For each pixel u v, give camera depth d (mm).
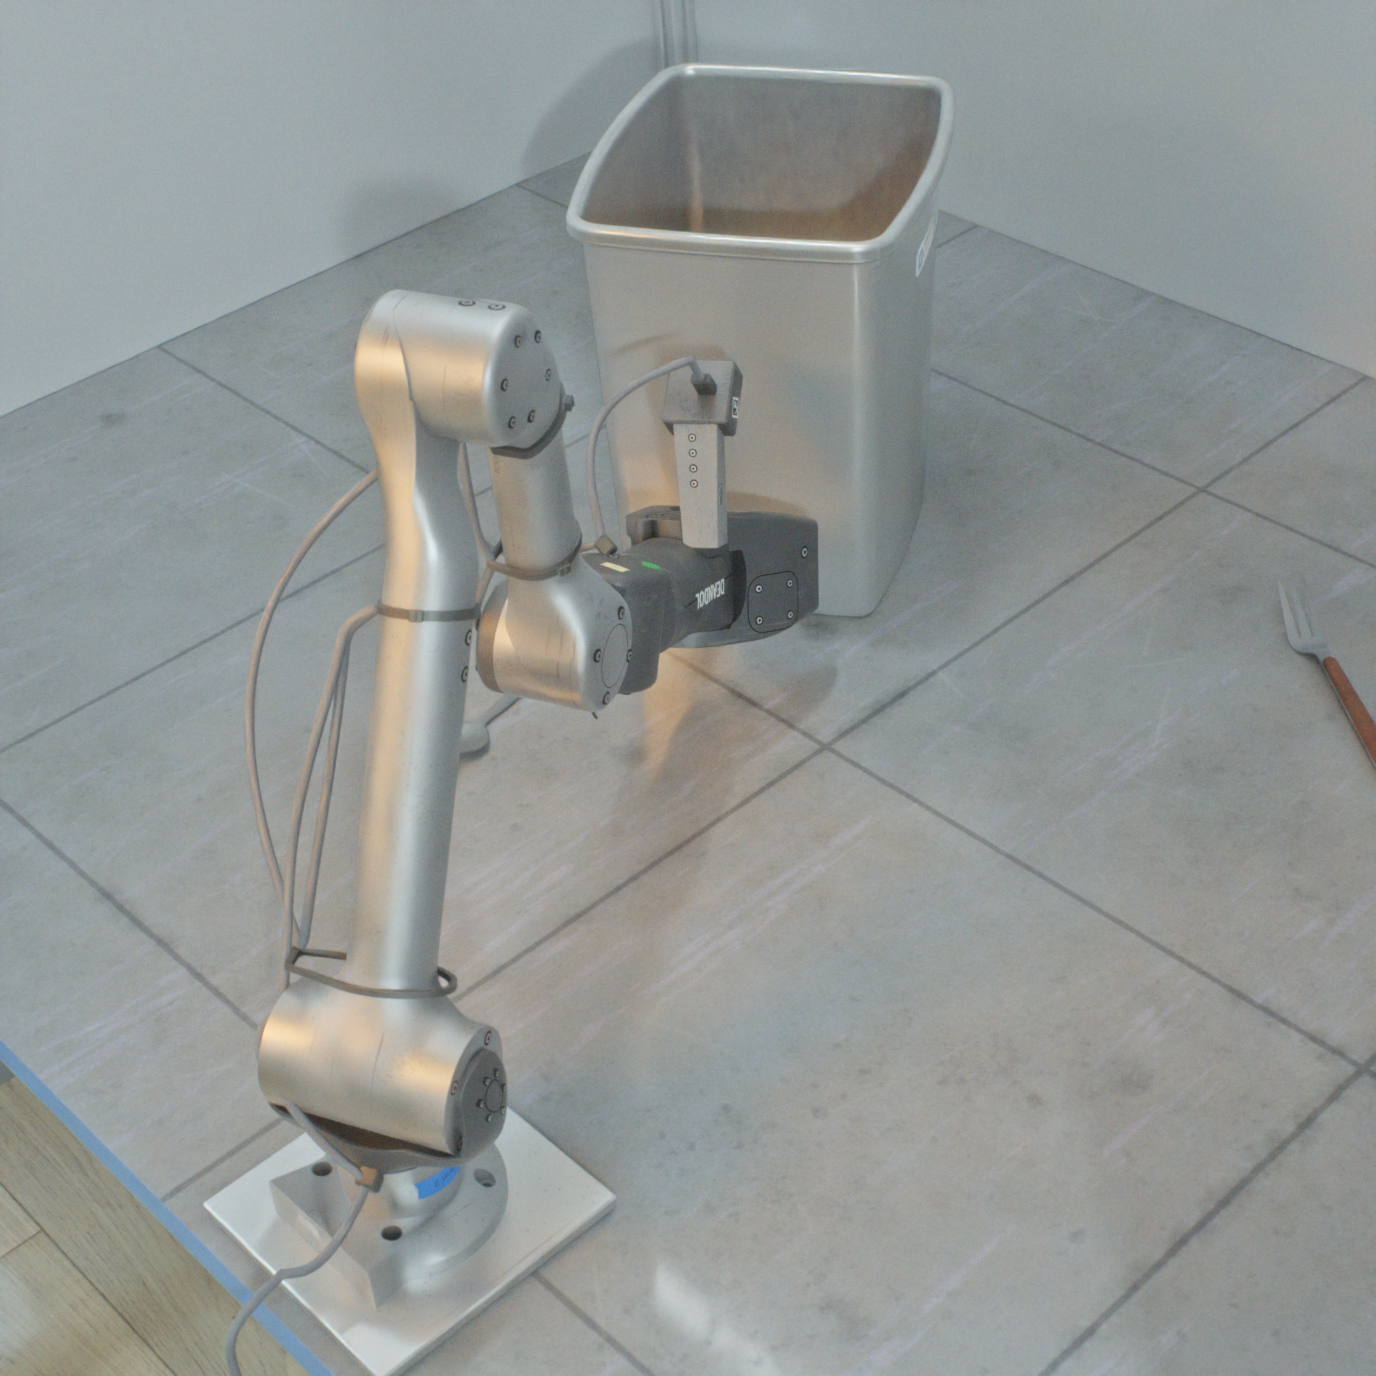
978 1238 1176
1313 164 1766
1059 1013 1297
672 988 1330
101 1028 1331
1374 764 1438
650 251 1452
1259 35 1748
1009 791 1450
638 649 1297
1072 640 1571
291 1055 1123
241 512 1759
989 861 1400
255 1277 1182
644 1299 1158
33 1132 2344
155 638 1634
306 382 1911
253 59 1921
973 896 1376
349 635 1125
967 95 2002
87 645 1632
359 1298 1157
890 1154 1223
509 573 1198
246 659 1608
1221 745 1474
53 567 1713
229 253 1987
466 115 2109
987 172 2027
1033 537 1671
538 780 1485
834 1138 1234
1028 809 1435
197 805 1485
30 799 1499
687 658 1579
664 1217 1198
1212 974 1314
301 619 1642
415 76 2048
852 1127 1239
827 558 1574
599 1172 1224
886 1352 1124
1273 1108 1233
